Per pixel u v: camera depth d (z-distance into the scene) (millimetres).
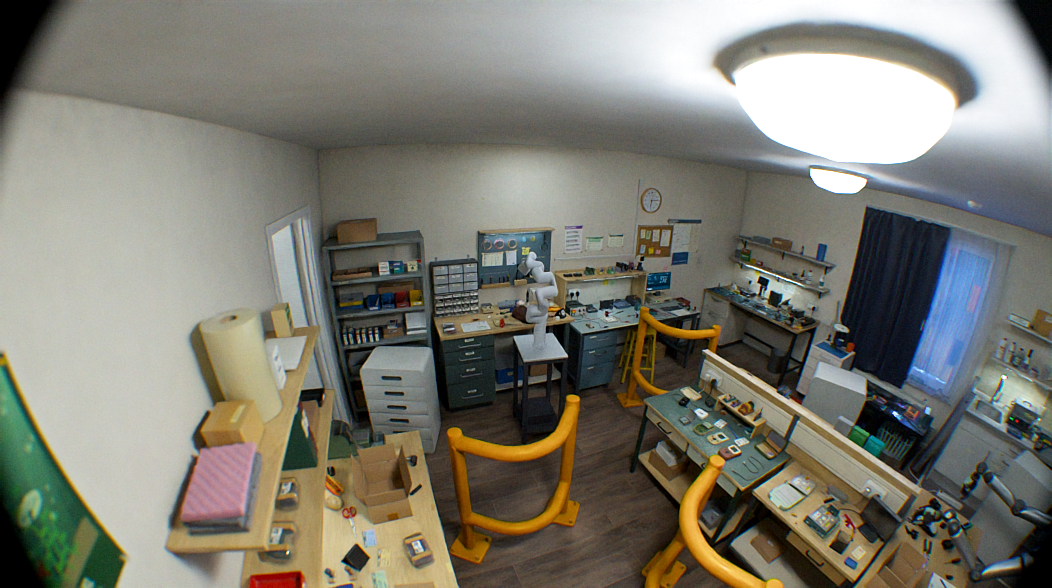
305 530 873
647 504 2497
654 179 4106
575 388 3834
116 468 368
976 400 1876
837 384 2418
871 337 3134
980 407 1857
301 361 1185
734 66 481
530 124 1760
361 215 3081
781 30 338
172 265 681
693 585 1805
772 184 4306
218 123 886
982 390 1909
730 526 2049
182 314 719
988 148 406
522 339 3196
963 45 172
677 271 4727
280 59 478
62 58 163
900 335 2813
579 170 3724
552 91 940
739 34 388
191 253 784
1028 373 1381
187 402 682
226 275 1022
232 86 556
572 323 3790
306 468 1114
